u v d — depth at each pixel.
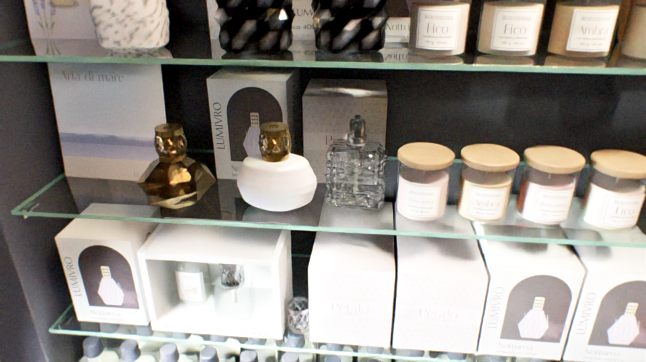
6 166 0.783
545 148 0.752
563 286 0.768
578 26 0.615
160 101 0.832
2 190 0.777
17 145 0.805
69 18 0.779
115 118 0.855
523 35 0.620
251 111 0.832
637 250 0.801
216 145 0.870
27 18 0.815
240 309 0.920
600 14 0.603
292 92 0.859
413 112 0.949
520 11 0.607
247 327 0.877
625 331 0.793
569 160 0.710
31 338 0.886
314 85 0.873
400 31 0.750
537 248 0.807
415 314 0.822
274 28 0.652
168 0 0.904
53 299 0.917
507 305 0.795
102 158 0.885
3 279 0.830
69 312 0.969
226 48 0.676
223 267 0.856
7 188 0.787
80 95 0.851
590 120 0.920
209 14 0.770
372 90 0.843
